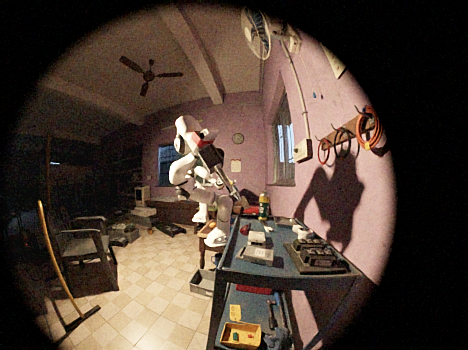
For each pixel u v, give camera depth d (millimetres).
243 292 676
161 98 2657
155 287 1044
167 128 3194
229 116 2543
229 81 2017
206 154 430
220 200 877
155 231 2544
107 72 1433
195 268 1384
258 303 568
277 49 570
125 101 2536
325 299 283
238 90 2283
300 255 273
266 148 2174
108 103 2290
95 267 1177
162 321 686
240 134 2503
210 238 952
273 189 1656
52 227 645
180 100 2809
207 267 1401
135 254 1612
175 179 775
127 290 948
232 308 560
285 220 663
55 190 3619
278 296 561
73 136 3490
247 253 321
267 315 473
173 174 741
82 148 5437
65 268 672
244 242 433
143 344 483
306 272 216
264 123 2123
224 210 881
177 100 2802
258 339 319
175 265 1434
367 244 168
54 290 646
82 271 1045
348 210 274
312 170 560
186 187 858
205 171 1493
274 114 1560
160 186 3517
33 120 1706
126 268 1278
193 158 696
